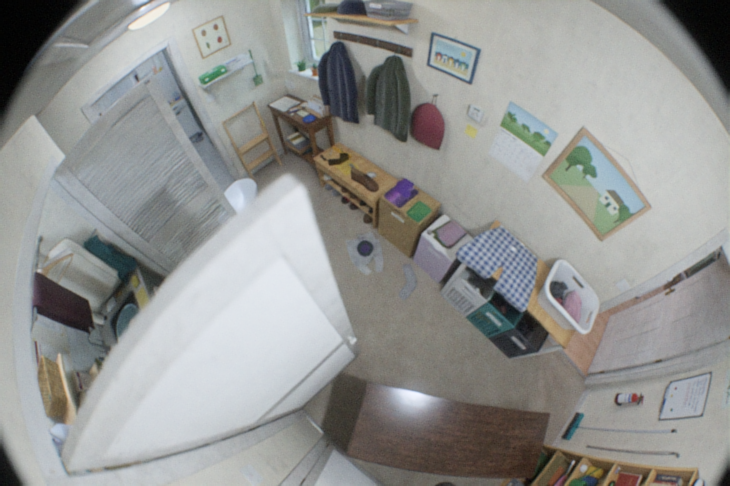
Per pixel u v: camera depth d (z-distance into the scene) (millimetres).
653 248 772
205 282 258
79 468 141
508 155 1256
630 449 850
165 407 349
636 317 1660
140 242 1248
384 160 2204
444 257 1963
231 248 259
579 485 913
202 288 259
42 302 480
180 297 237
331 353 1149
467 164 1561
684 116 248
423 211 1956
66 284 833
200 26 1016
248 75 1817
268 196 279
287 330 568
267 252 318
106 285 1173
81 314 797
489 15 641
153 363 251
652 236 748
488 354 2128
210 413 538
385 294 2331
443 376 2071
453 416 1251
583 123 753
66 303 689
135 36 636
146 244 1302
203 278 251
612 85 488
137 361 222
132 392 235
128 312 1402
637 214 763
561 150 962
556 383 1992
